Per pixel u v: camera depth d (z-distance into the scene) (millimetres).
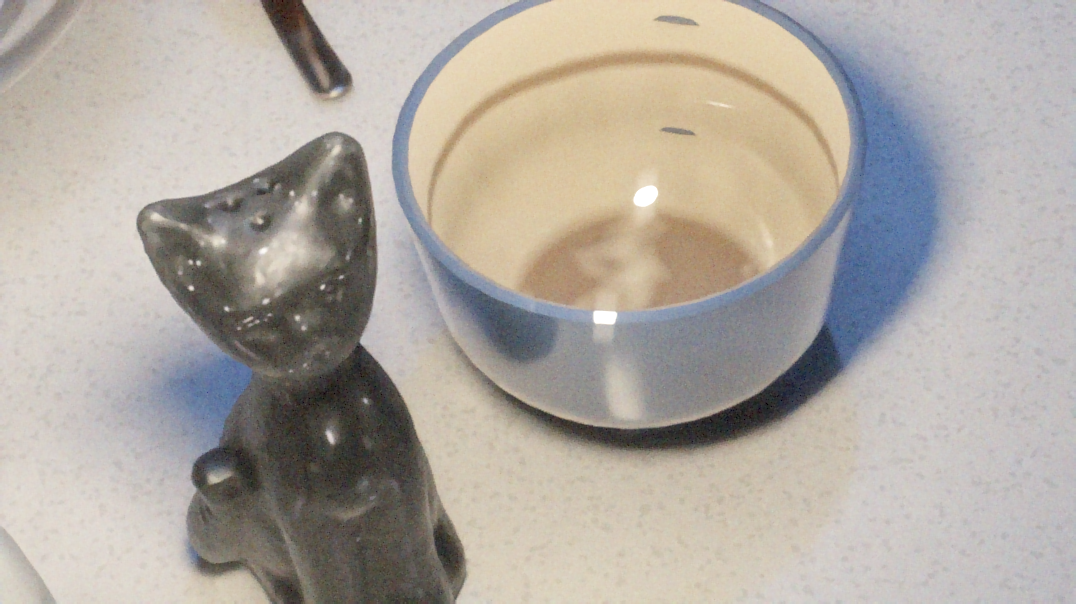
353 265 523
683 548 601
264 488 562
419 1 705
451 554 591
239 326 520
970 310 637
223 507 574
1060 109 672
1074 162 662
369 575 575
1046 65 681
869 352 631
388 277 651
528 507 610
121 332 645
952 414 619
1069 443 613
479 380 632
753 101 627
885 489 608
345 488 553
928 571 595
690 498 609
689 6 620
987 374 625
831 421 620
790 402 623
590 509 609
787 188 630
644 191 644
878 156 666
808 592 593
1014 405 620
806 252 570
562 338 570
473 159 625
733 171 639
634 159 644
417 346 638
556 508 609
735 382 587
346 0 707
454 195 621
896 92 678
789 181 629
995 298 638
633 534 604
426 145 606
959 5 695
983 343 631
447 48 610
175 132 682
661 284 635
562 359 576
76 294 653
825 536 601
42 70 697
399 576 575
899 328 634
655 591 595
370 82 689
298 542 561
